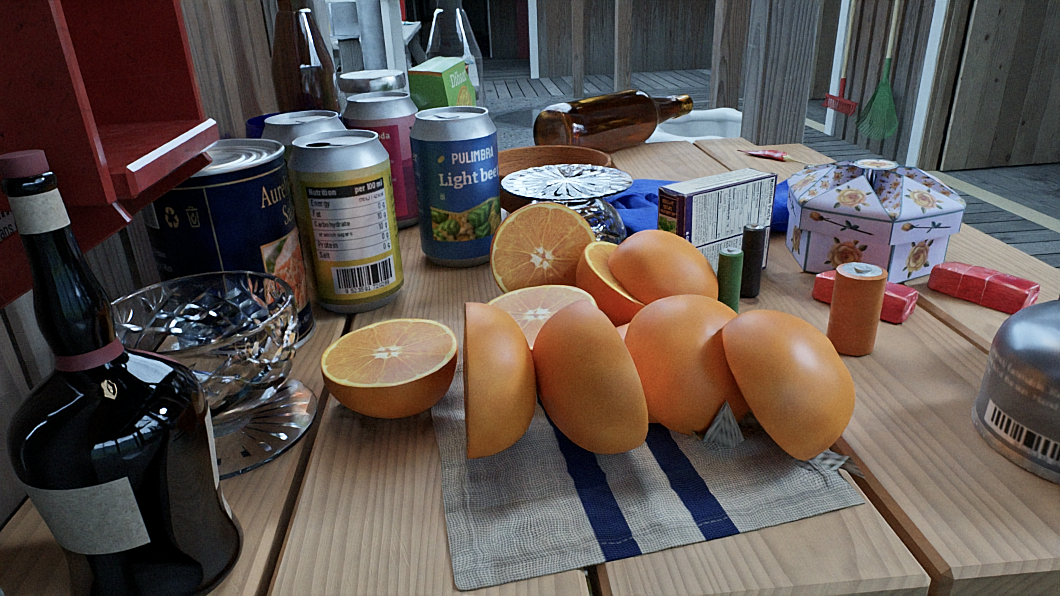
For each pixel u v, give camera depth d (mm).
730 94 2755
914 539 278
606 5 7595
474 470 324
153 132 316
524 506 300
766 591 256
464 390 350
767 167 782
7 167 210
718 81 2732
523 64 9112
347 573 272
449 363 352
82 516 231
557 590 260
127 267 438
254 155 419
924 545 274
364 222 456
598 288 416
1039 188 3418
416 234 630
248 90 706
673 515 291
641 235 428
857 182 487
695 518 289
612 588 260
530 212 459
